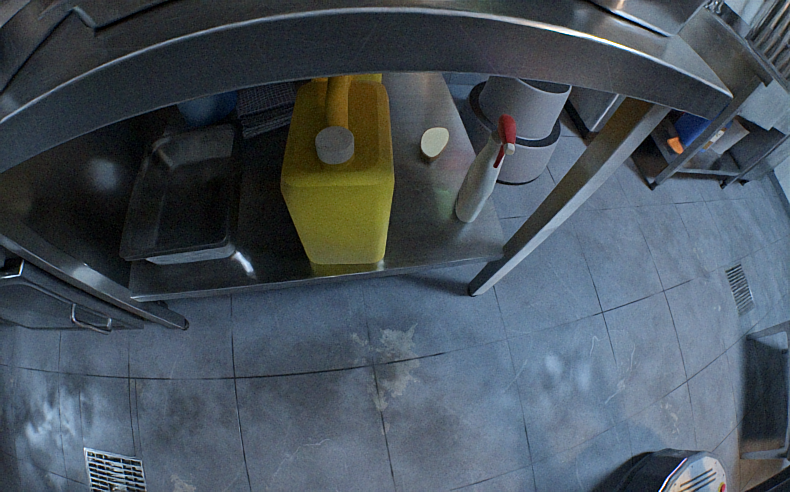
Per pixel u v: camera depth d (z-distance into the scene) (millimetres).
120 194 613
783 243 1366
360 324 899
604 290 1016
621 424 811
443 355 883
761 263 1215
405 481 721
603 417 822
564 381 871
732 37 586
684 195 1309
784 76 638
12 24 80
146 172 588
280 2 125
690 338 960
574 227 1114
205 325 842
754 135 1093
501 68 171
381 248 597
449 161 792
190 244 513
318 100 459
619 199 1210
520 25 142
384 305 929
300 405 785
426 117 853
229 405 757
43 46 124
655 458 664
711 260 1148
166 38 110
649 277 1060
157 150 624
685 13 157
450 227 712
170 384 750
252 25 120
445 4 134
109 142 554
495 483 729
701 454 541
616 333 950
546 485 726
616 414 826
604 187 1227
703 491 482
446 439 781
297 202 422
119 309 575
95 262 503
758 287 1128
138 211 552
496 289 982
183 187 669
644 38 173
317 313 900
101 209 534
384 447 759
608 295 1009
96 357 729
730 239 1240
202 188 673
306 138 424
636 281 1046
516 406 832
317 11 123
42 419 569
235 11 121
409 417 801
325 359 848
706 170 1155
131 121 643
